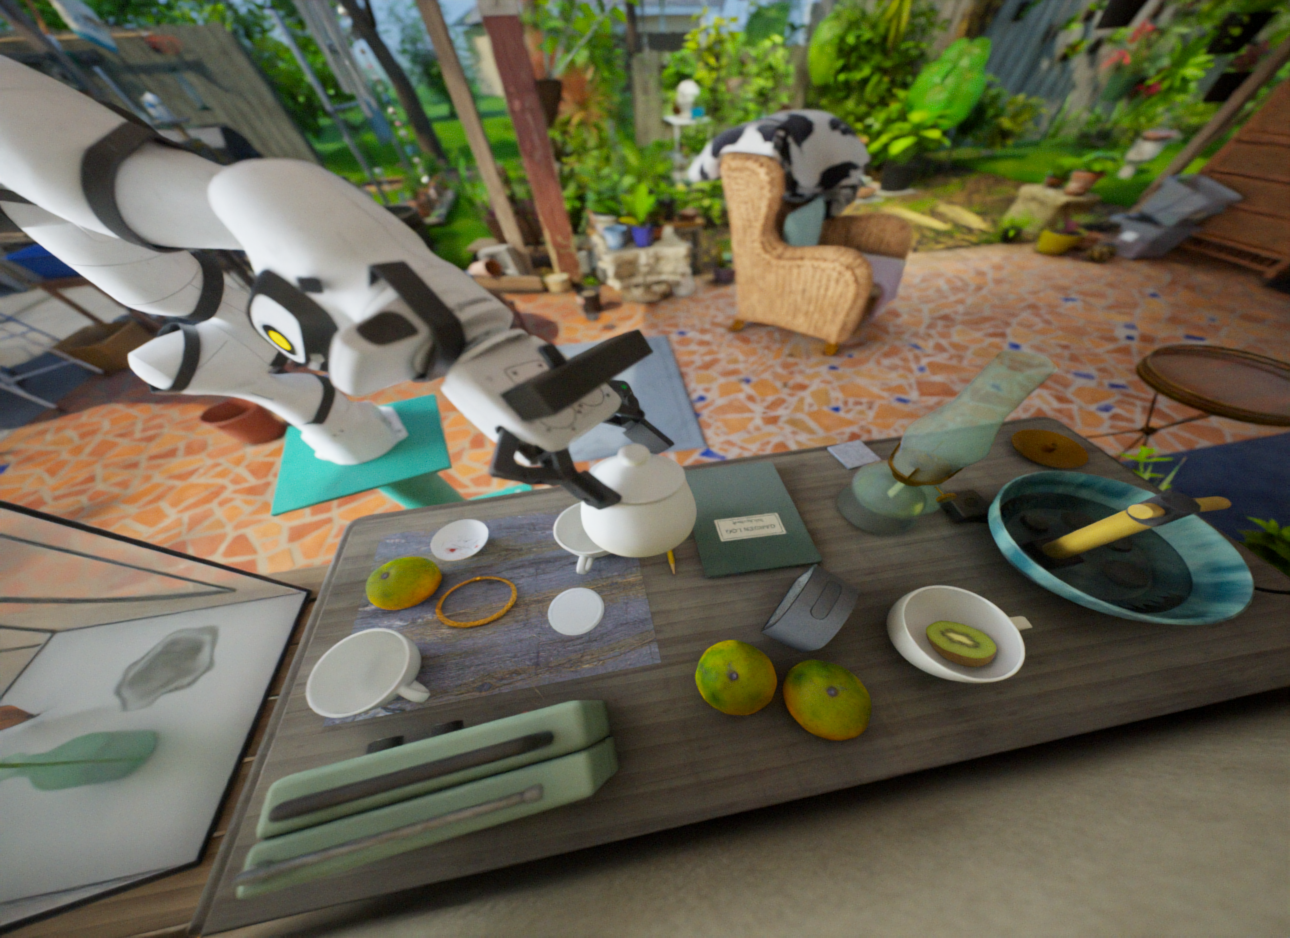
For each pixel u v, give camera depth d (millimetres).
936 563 533
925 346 2288
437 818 269
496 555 564
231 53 4170
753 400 1994
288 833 281
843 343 2344
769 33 4914
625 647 471
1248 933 157
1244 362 1193
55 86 299
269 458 1822
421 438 939
